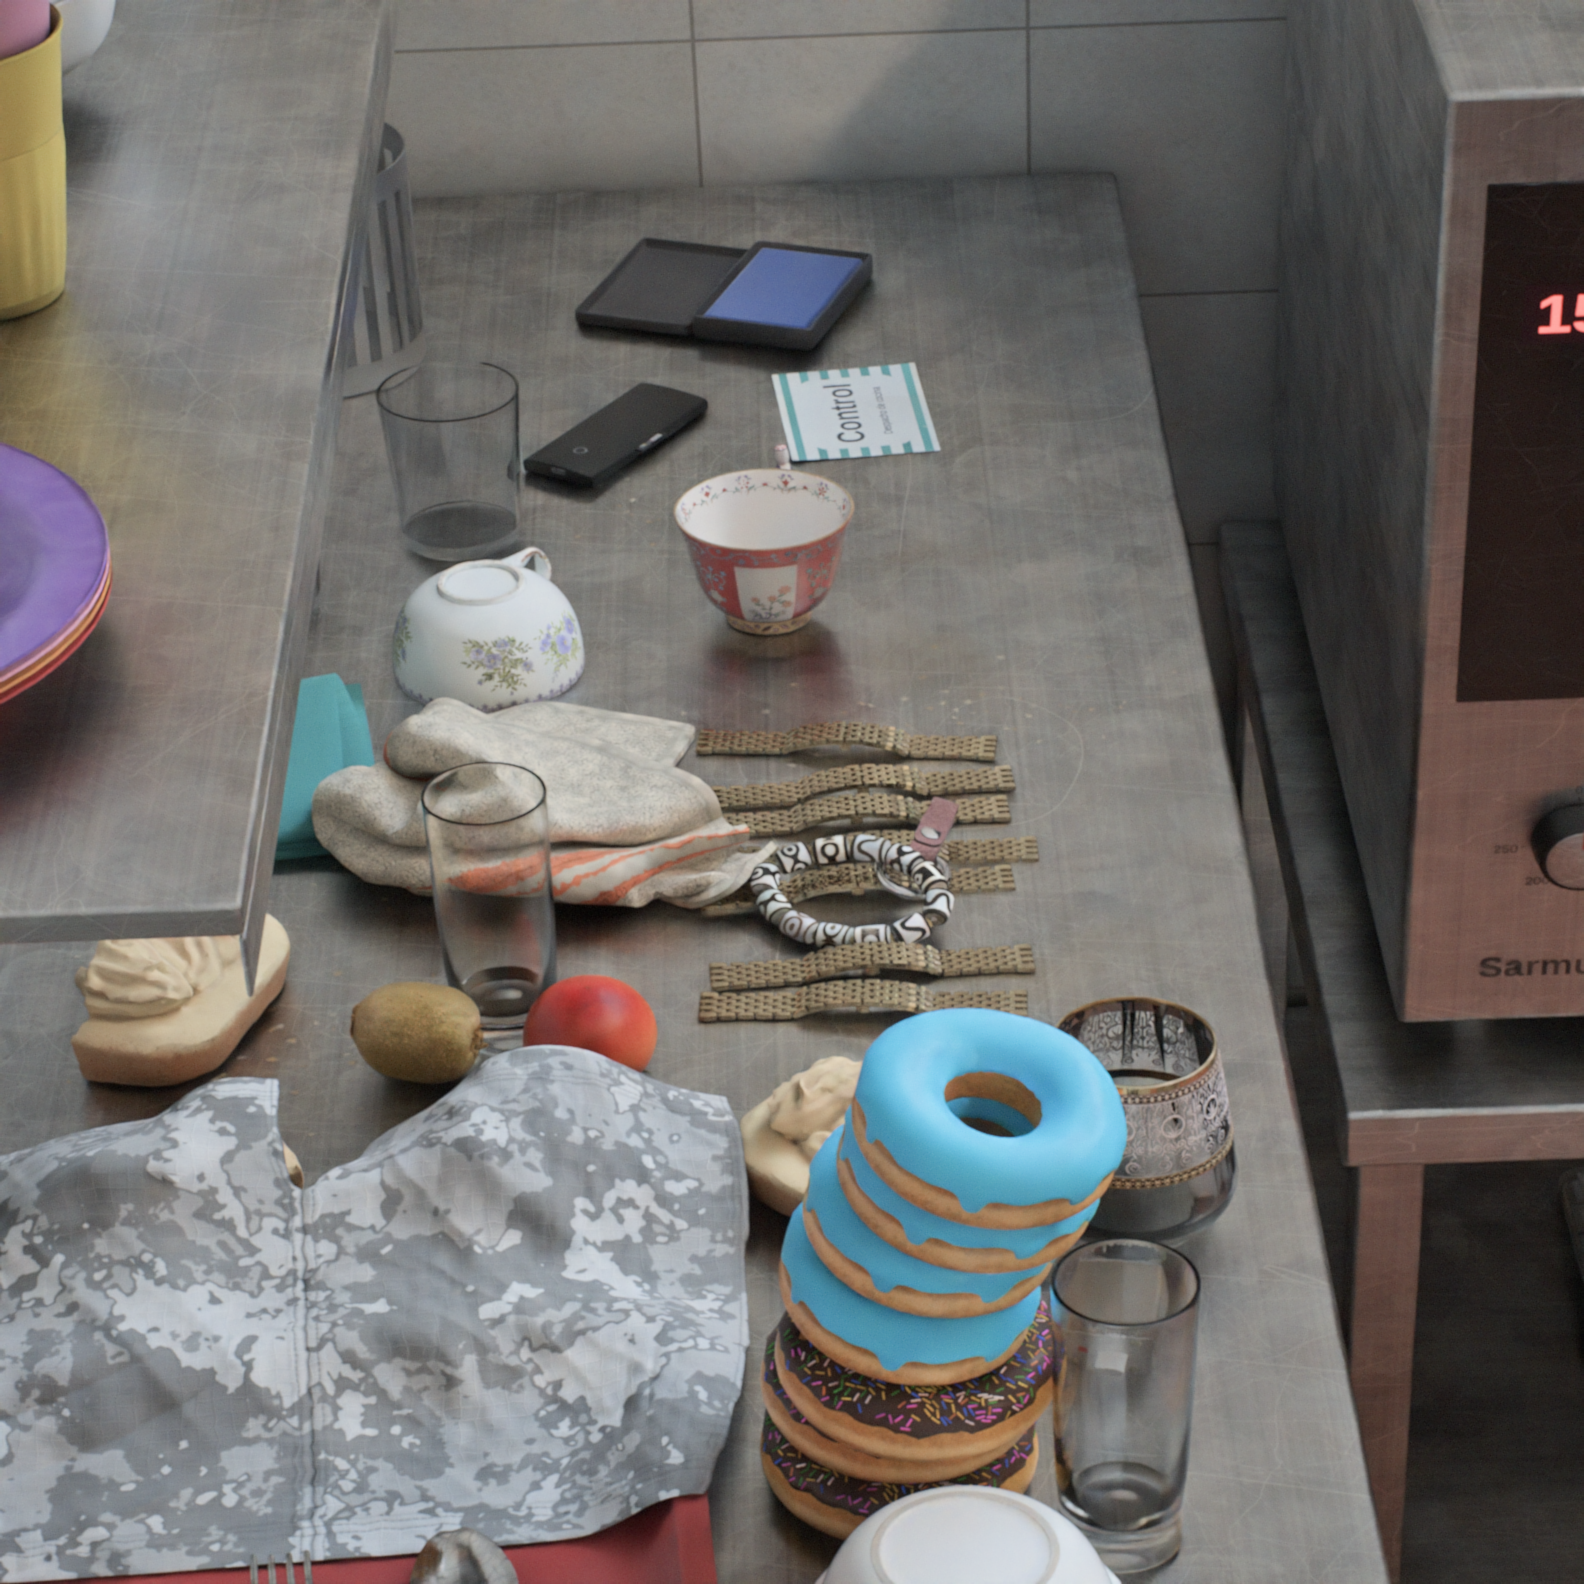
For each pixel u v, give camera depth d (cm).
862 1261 158.2
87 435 142.3
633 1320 176.1
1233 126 273.6
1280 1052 194.1
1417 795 225.7
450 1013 191.9
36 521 132.1
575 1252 180.7
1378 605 234.6
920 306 258.7
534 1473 171.3
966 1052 156.5
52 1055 197.1
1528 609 218.8
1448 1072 237.5
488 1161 181.0
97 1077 194.7
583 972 201.3
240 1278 179.5
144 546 135.8
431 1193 180.9
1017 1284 158.9
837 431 245.5
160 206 157.2
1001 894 205.5
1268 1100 191.1
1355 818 248.8
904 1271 157.7
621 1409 172.7
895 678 222.6
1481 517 215.5
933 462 242.1
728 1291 180.8
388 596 231.5
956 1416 161.3
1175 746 216.1
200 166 160.1
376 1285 179.0
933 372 251.4
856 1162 156.6
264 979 197.0
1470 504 215.0
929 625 227.0
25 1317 178.1
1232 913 203.5
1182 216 277.3
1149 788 212.9
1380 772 236.9
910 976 200.1
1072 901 204.8
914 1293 158.2
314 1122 192.2
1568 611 218.9
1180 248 278.6
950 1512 157.6
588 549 235.1
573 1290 178.6
